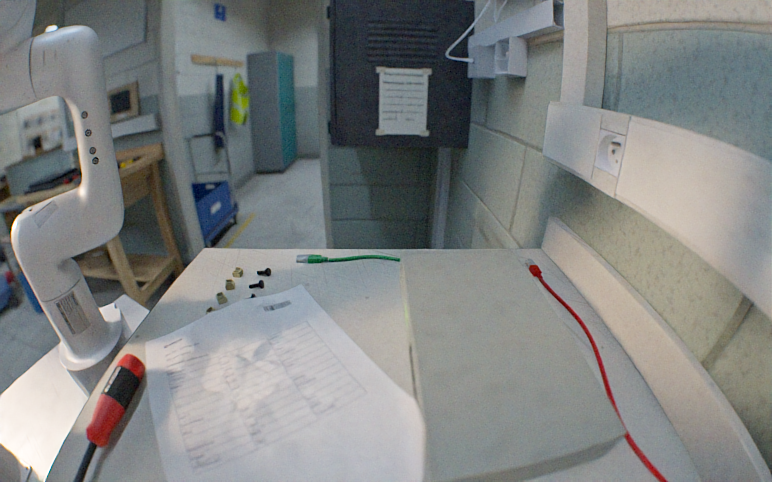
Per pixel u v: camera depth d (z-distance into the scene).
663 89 0.207
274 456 0.186
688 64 0.163
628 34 0.235
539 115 0.498
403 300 0.351
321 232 2.574
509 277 0.336
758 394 0.089
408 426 0.215
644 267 0.266
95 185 0.239
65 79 0.173
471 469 0.148
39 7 0.804
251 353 0.281
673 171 0.176
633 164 0.227
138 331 0.286
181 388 0.228
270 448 0.192
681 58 0.169
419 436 0.189
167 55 1.301
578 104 0.331
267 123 3.939
